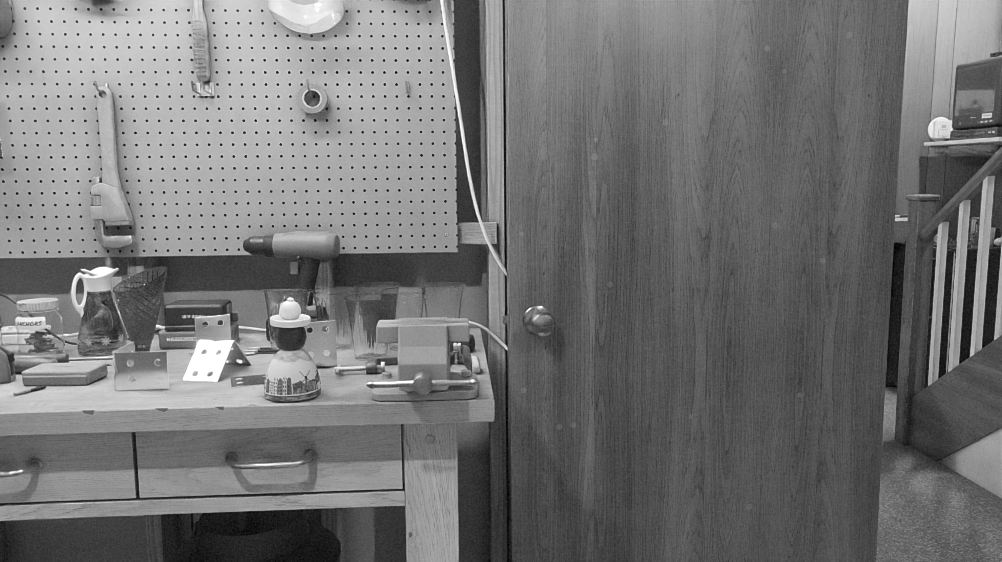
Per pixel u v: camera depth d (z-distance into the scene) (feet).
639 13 5.471
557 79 5.439
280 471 4.326
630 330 5.765
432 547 4.435
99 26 5.529
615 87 5.511
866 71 5.796
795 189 5.828
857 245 5.967
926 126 14.469
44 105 5.577
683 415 5.921
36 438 4.224
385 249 5.849
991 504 9.773
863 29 5.749
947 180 14.626
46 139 5.608
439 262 6.351
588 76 5.471
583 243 5.622
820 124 5.792
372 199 5.795
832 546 6.273
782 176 5.798
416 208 5.822
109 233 5.719
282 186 5.745
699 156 5.676
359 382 4.498
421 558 4.440
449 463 4.376
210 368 4.593
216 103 5.641
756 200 5.790
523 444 5.747
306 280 5.596
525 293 5.601
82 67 5.558
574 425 5.791
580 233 5.608
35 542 6.465
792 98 5.731
